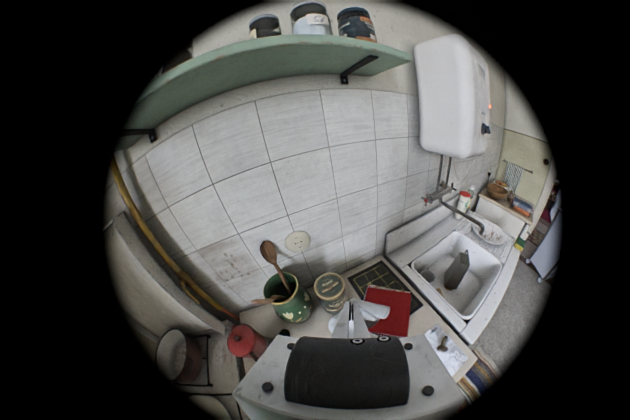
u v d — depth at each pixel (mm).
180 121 181
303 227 444
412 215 653
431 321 382
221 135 241
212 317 371
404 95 349
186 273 310
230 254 382
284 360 68
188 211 275
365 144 391
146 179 183
